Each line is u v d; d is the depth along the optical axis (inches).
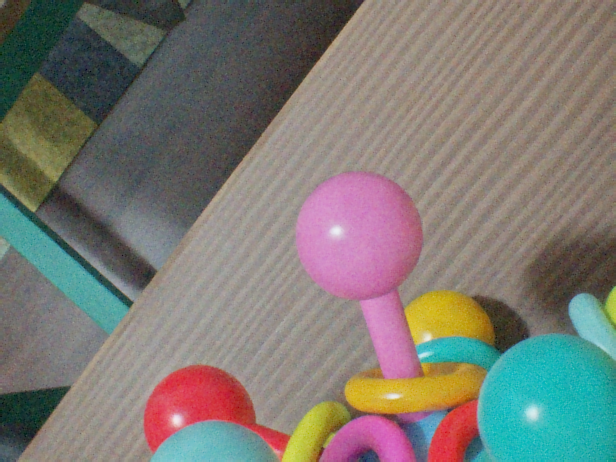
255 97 43.94
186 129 44.61
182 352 9.60
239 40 44.31
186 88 44.75
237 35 44.35
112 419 9.73
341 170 9.36
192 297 9.62
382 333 6.79
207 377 7.52
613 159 8.77
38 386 45.48
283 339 9.37
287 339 9.36
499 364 5.38
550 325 8.80
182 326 9.62
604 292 8.71
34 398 26.36
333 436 7.61
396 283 6.67
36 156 46.18
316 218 6.57
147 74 45.26
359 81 9.37
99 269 45.14
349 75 9.40
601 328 6.87
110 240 45.11
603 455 5.10
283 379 9.35
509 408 5.17
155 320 9.69
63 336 45.35
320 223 6.54
